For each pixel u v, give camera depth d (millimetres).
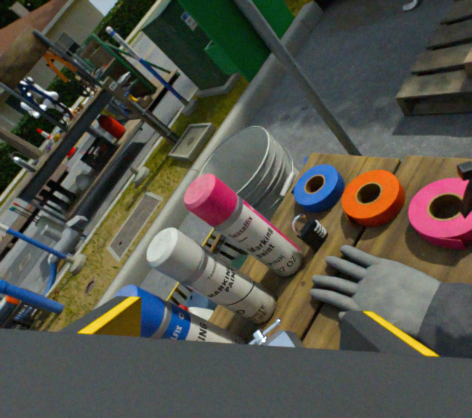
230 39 974
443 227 457
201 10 911
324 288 565
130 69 5243
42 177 3987
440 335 400
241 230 531
